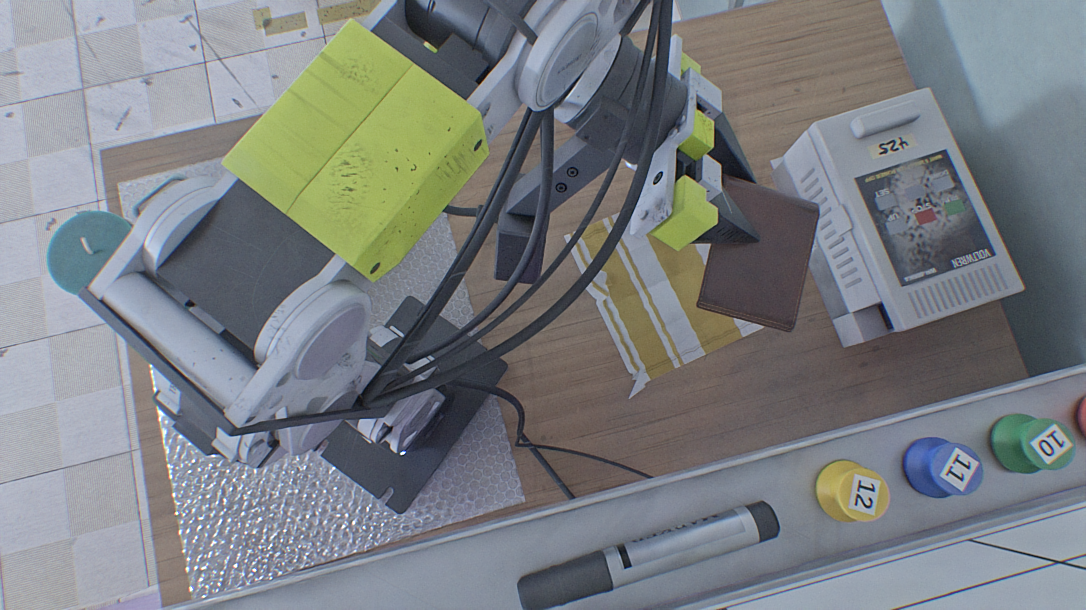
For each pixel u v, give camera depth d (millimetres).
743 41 710
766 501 327
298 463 618
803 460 331
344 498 613
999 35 662
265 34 1584
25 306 1450
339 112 237
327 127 236
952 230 551
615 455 624
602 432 628
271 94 1555
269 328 220
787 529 325
